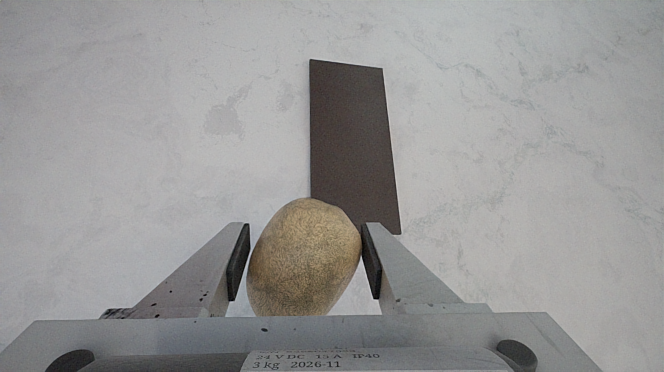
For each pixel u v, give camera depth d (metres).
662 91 0.408
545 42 0.396
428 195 0.281
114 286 0.208
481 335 0.060
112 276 0.210
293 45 0.313
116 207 0.226
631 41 0.436
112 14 0.283
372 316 0.064
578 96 0.371
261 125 0.273
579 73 0.387
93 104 0.250
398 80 0.324
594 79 0.389
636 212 0.324
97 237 0.216
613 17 0.449
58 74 0.253
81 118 0.244
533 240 0.286
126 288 0.209
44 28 0.265
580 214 0.308
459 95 0.333
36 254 0.206
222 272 0.099
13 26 0.260
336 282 0.112
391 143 0.294
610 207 0.319
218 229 0.234
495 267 0.269
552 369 0.054
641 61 0.423
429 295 0.092
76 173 0.229
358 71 0.308
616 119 0.370
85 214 0.220
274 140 0.270
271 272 0.110
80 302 0.201
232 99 0.277
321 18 0.334
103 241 0.216
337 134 0.277
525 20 0.405
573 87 0.376
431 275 0.102
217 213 0.238
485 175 0.302
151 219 0.228
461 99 0.332
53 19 0.270
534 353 0.055
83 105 0.248
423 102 0.320
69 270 0.206
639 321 0.278
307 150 0.273
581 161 0.334
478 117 0.327
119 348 0.055
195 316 0.078
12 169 0.221
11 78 0.244
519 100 0.349
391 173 0.274
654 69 0.423
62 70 0.255
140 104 0.258
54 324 0.059
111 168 0.235
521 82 0.360
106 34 0.275
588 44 0.413
